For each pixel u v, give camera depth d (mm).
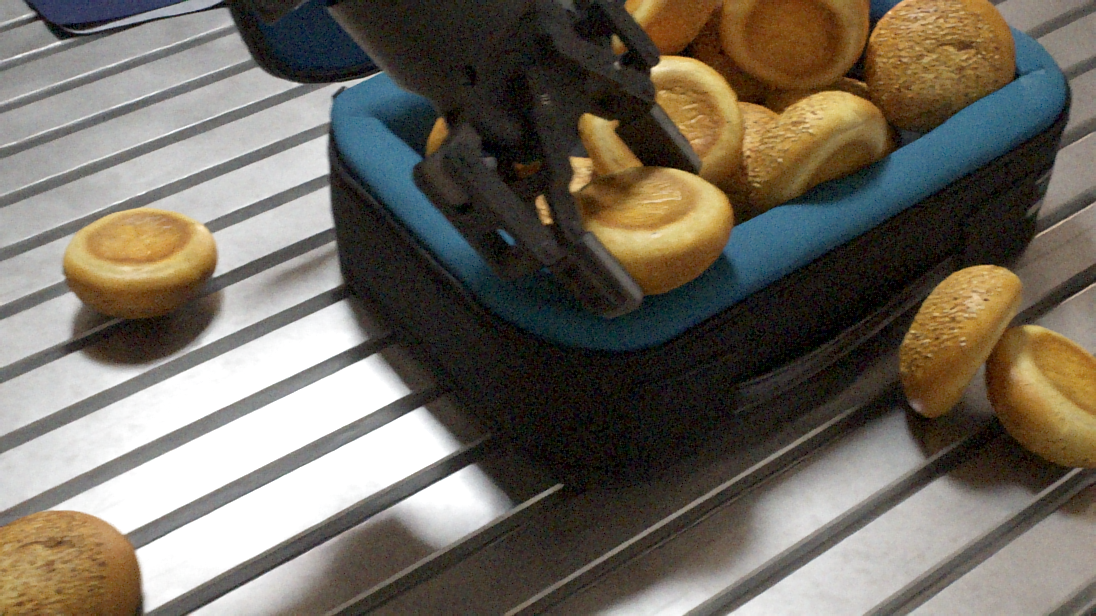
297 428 660
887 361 694
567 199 542
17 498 628
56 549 564
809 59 718
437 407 670
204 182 794
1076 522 622
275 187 791
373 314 716
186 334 705
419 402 683
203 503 631
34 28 910
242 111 849
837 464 646
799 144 625
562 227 536
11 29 909
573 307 584
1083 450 614
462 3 507
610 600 591
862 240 635
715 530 618
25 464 642
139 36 904
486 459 647
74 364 689
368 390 678
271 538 613
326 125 837
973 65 698
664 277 561
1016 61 723
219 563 603
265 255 749
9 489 632
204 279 700
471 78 528
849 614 586
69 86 869
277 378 683
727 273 599
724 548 611
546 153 534
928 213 659
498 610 587
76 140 822
